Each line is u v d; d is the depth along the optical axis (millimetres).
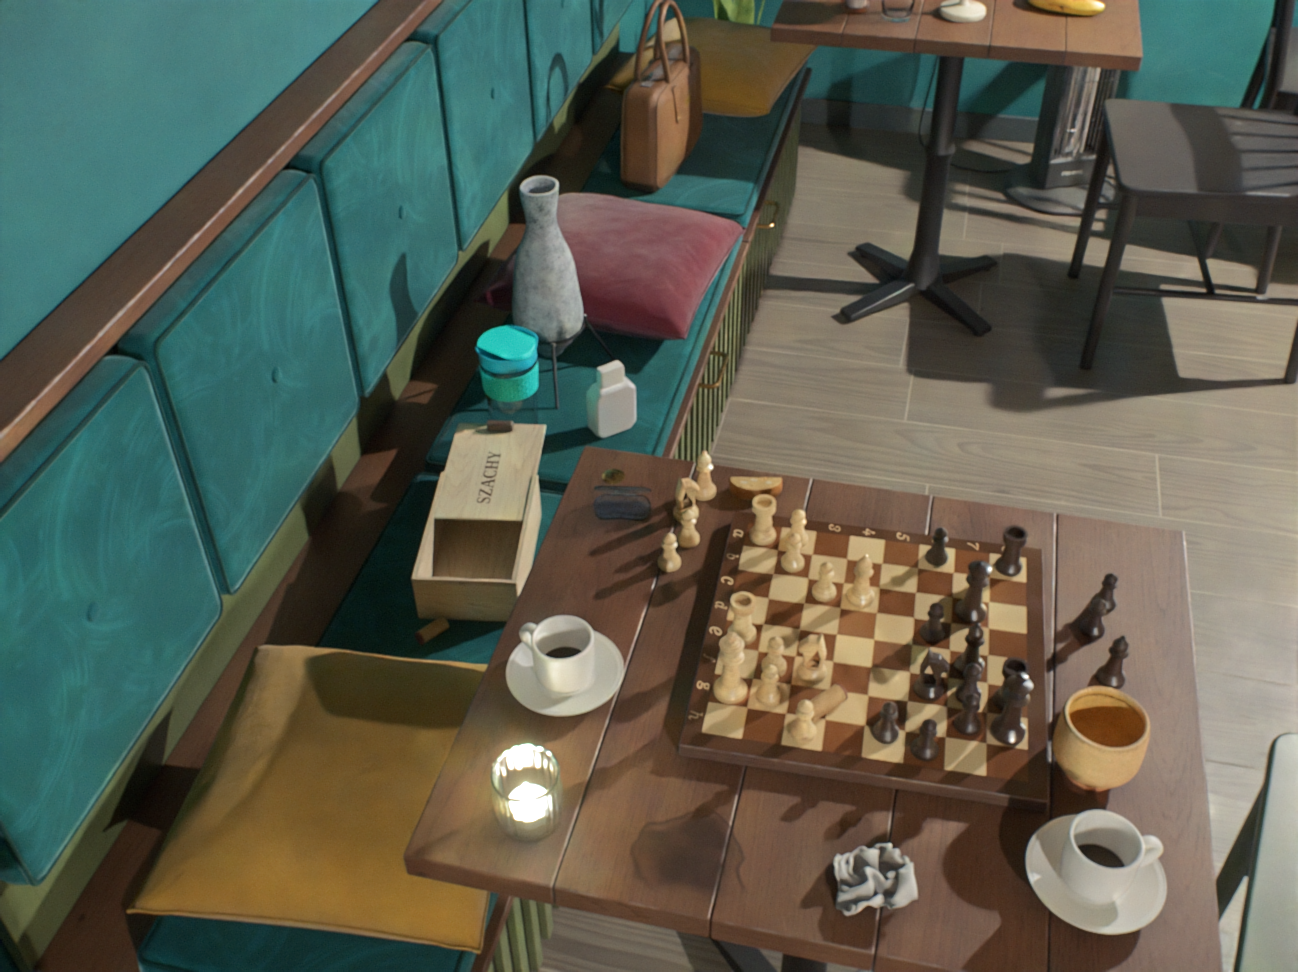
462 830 1211
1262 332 3108
